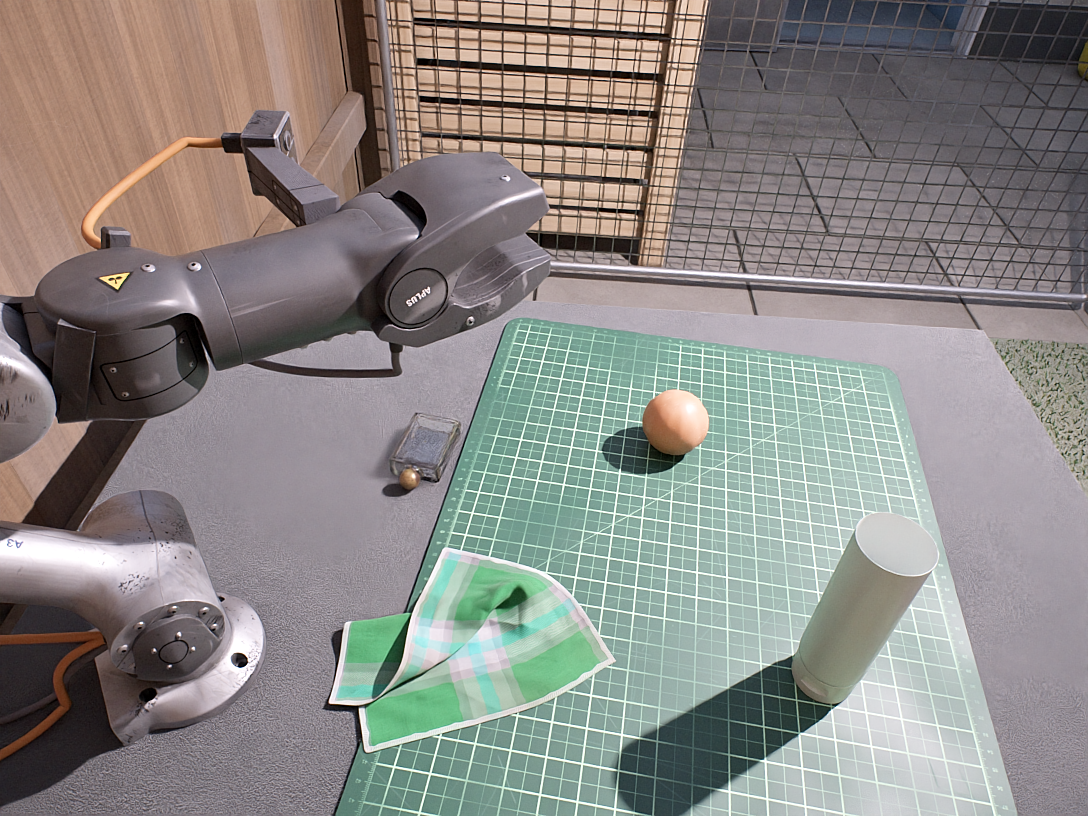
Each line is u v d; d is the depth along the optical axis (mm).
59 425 871
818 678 562
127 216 975
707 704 575
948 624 636
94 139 899
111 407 399
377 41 1817
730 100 3221
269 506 698
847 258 2322
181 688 545
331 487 718
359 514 696
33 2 788
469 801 517
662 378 852
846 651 530
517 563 660
